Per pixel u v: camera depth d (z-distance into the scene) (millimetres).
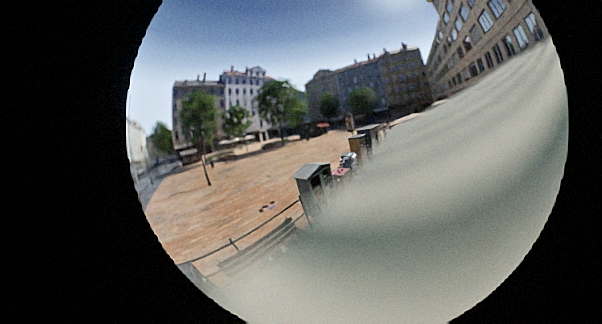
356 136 4964
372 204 181
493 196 60
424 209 114
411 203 138
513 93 195
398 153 395
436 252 54
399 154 380
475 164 123
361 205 192
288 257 101
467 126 270
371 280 53
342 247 107
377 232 114
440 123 483
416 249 68
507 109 167
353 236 121
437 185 142
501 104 216
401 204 147
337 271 72
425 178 178
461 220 67
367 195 219
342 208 205
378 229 118
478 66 10047
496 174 78
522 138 71
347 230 138
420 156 279
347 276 63
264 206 3572
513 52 3550
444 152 224
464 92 835
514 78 271
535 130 50
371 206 177
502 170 74
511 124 116
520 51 2626
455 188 113
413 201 140
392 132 965
